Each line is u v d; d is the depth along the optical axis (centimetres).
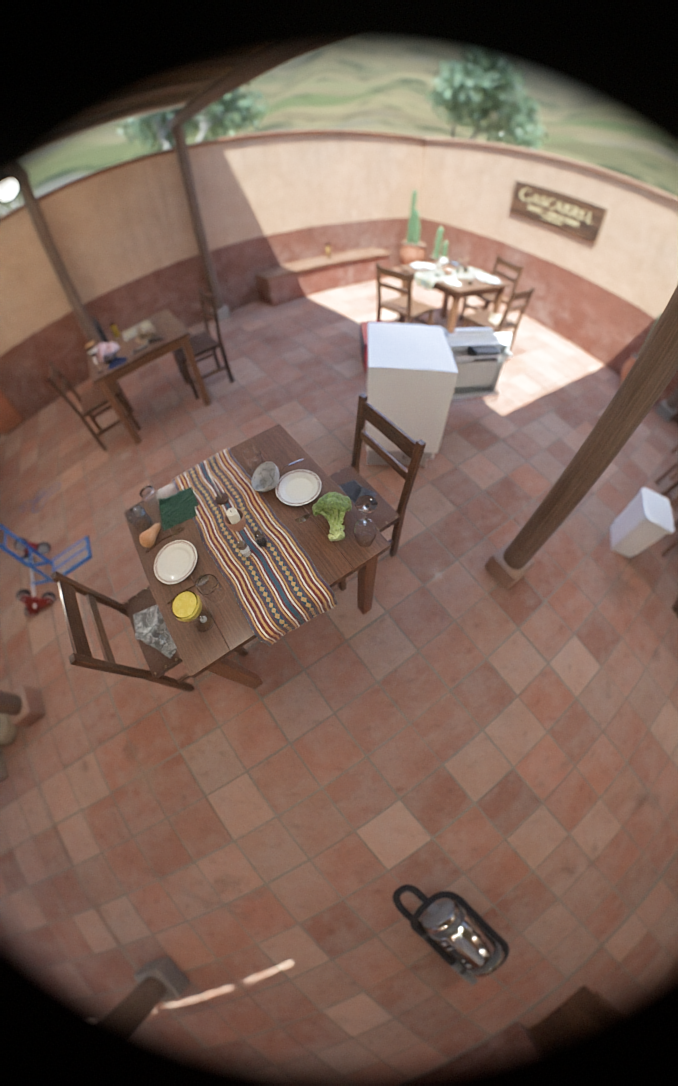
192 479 140.0
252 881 124.6
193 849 130.3
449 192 319.9
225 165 214.4
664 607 189.4
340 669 177.1
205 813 140.1
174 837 132.3
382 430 144.2
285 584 117.6
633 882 110.4
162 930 104.7
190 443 255.1
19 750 142.6
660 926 90.4
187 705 166.1
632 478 243.8
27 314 213.9
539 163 207.1
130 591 196.1
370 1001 90.4
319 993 92.9
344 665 178.1
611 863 119.1
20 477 250.3
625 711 160.1
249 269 345.9
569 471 120.0
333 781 150.9
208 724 162.1
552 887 117.7
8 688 160.2
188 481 139.5
